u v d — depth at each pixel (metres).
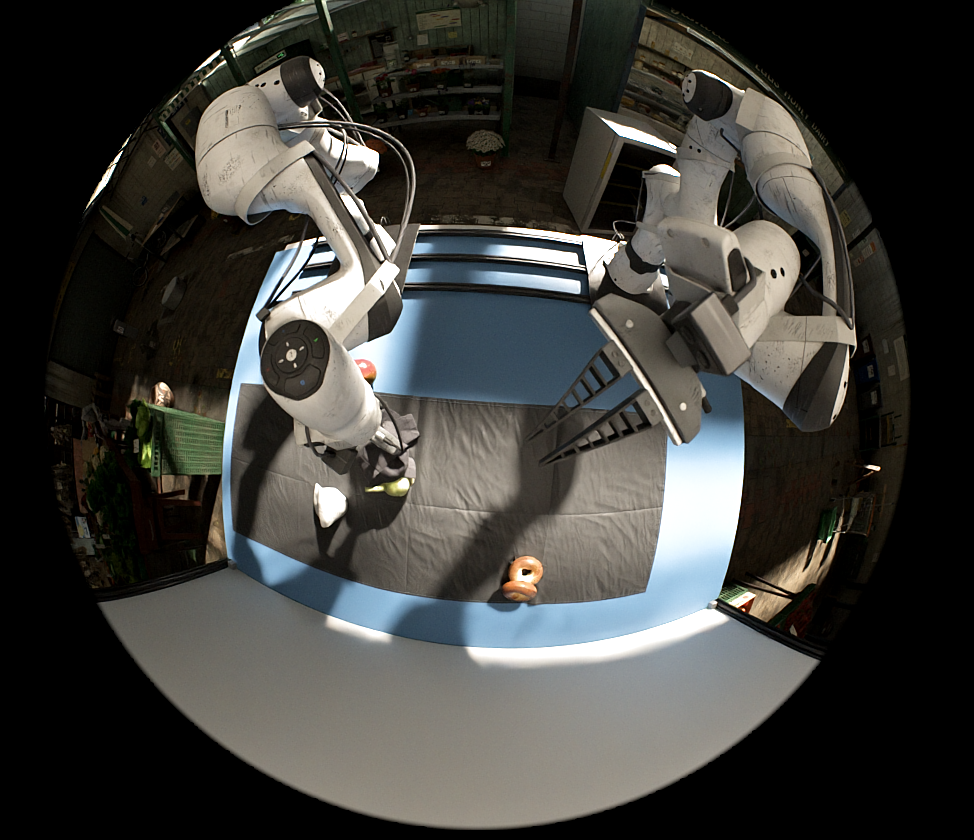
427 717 0.254
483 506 0.628
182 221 2.194
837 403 0.069
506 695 0.342
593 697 0.292
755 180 0.102
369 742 0.143
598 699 0.281
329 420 0.227
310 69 0.093
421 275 0.756
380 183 1.784
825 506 1.010
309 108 0.202
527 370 0.691
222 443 1.359
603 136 0.888
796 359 0.111
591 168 1.154
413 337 0.716
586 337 0.706
